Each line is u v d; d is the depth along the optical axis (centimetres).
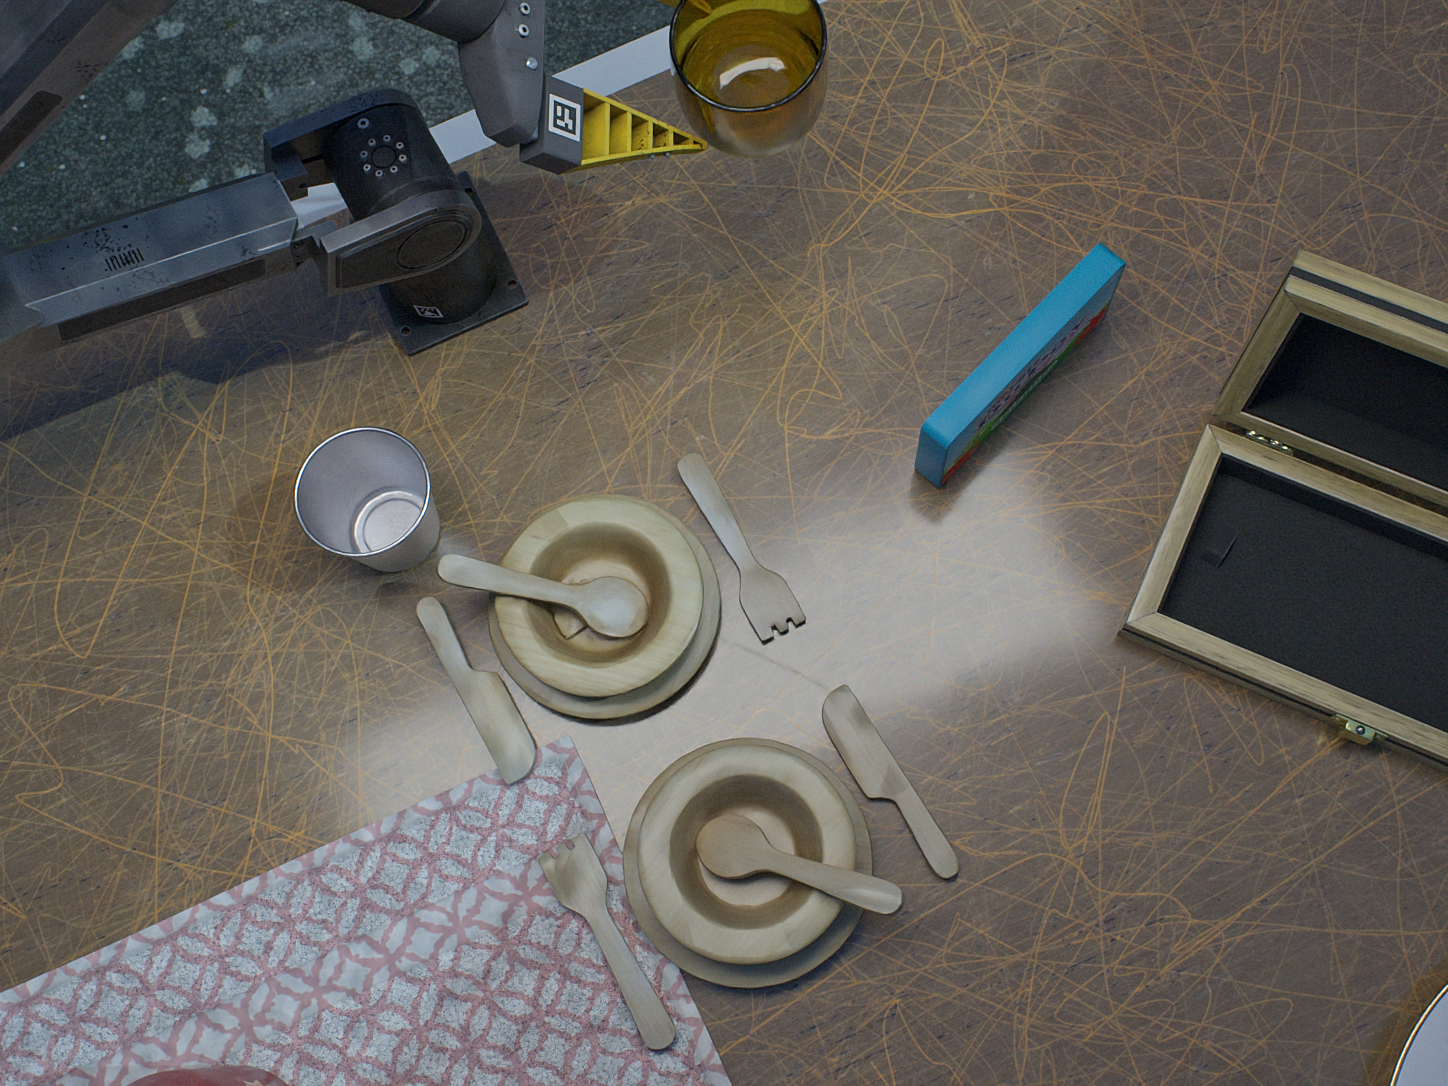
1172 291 99.5
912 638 94.1
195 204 84.5
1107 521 95.5
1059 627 93.8
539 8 76.2
